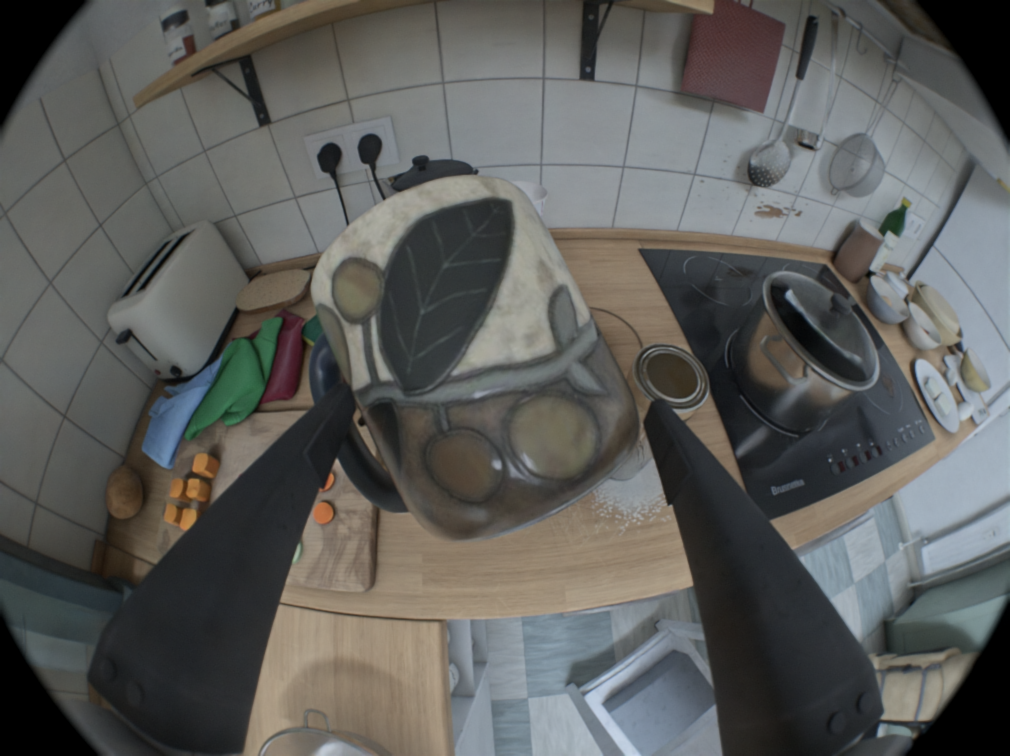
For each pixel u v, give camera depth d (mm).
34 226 152
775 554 50
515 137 474
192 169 404
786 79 327
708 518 64
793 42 264
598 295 534
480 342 86
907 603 637
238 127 376
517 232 96
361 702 221
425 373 86
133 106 254
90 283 294
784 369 305
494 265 89
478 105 426
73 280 256
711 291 535
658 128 453
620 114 438
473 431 84
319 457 80
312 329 481
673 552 306
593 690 705
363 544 308
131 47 165
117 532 288
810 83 316
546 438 84
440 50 349
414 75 376
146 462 365
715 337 472
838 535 428
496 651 903
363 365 94
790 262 604
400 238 86
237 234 543
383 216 86
